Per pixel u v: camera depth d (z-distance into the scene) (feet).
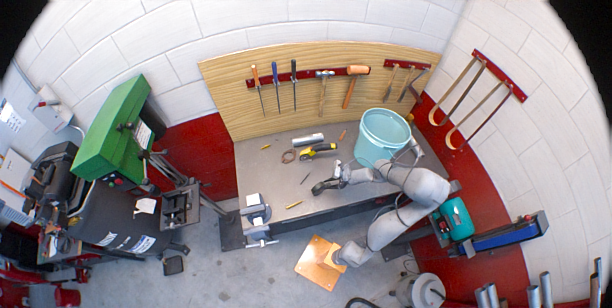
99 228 2.512
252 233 2.517
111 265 5.268
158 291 5.044
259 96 2.960
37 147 1.408
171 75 2.098
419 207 1.448
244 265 5.538
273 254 5.694
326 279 5.327
